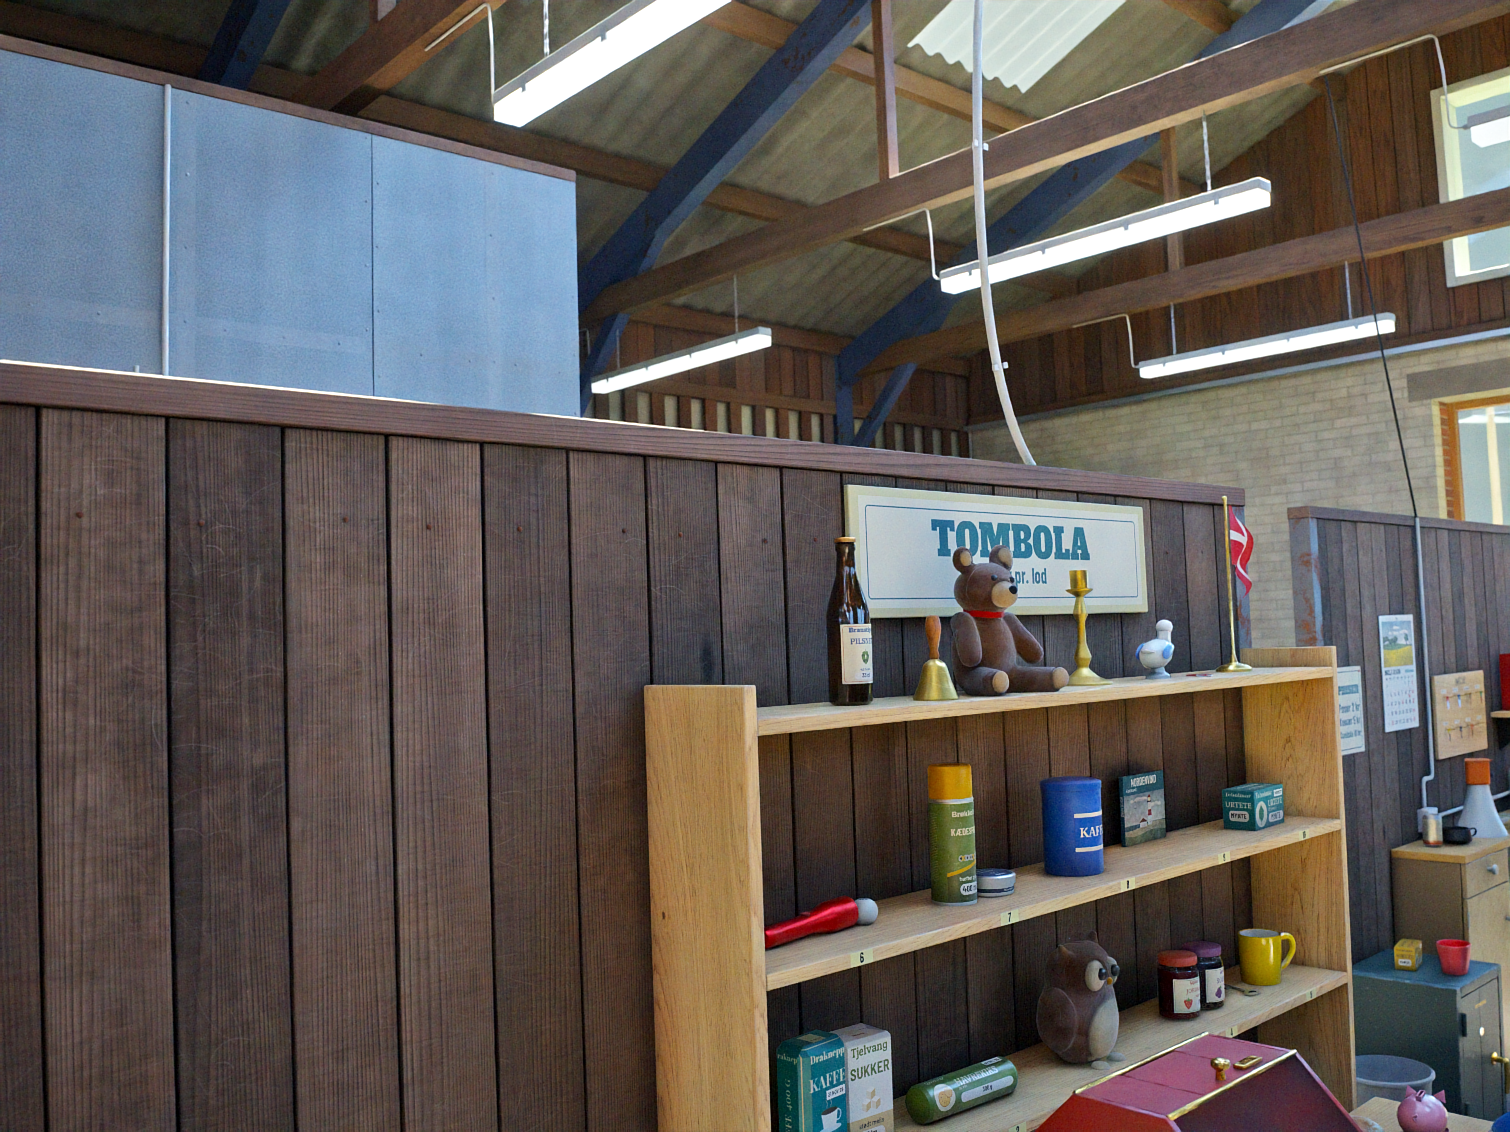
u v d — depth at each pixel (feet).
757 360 31.265
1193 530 8.596
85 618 4.090
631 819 5.443
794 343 31.940
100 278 12.597
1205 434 30.975
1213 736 8.590
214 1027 4.264
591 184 24.845
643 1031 5.406
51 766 3.993
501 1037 4.965
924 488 6.823
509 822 5.058
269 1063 4.375
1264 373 29.619
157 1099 4.122
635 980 5.398
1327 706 8.406
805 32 21.671
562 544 5.310
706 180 23.717
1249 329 30.229
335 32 19.735
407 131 14.925
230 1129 4.270
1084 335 33.662
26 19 17.457
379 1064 4.638
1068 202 27.954
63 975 3.968
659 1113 5.397
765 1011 4.994
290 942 4.476
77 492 4.100
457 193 15.328
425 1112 4.736
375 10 14.692
